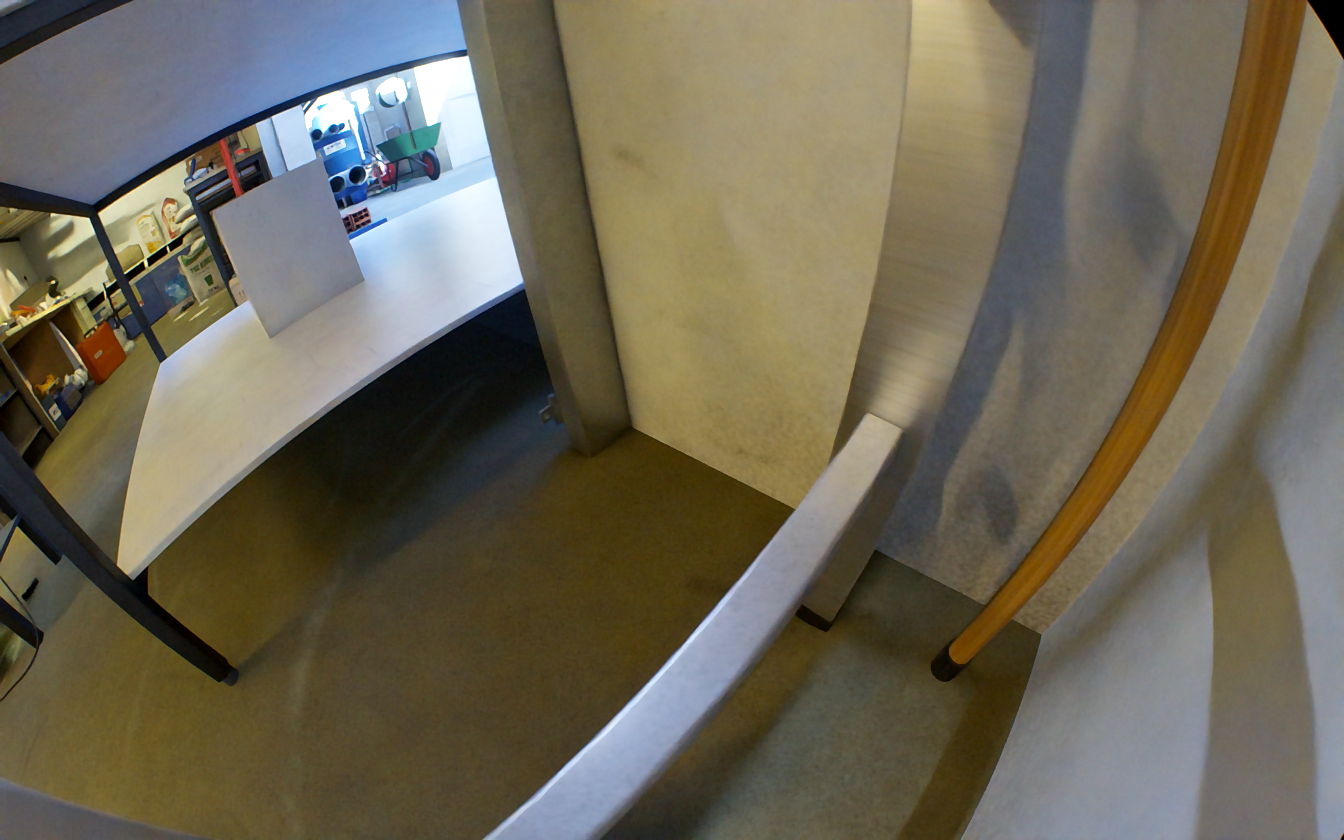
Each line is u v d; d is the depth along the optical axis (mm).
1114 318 219
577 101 433
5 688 333
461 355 1026
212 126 759
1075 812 153
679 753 169
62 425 1725
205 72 423
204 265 2832
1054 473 315
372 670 483
